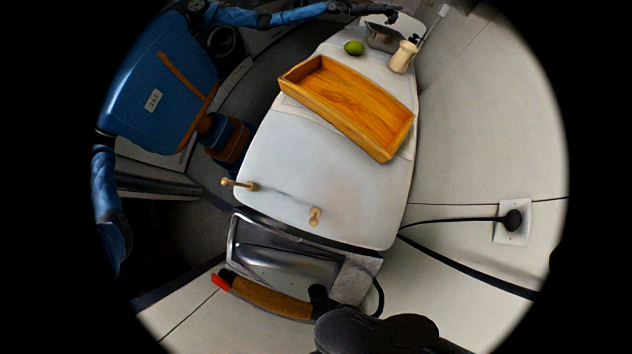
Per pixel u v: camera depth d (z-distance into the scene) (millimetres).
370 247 258
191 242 899
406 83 340
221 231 998
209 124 429
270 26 258
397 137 251
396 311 224
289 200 256
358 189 271
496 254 69
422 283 218
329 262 222
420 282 226
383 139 281
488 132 148
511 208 65
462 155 244
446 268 177
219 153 559
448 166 297
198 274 198
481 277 54
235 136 584
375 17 402
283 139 272
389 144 280
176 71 104
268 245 231
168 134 188
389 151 236
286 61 1363
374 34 279
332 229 255
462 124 248
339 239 255
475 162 193
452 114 295
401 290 269
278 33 1262
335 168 273
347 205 264
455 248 182
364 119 283
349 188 270
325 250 254
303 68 263
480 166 175
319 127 283
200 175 1048
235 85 1243
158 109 109
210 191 1041
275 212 249
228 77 1006
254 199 249
